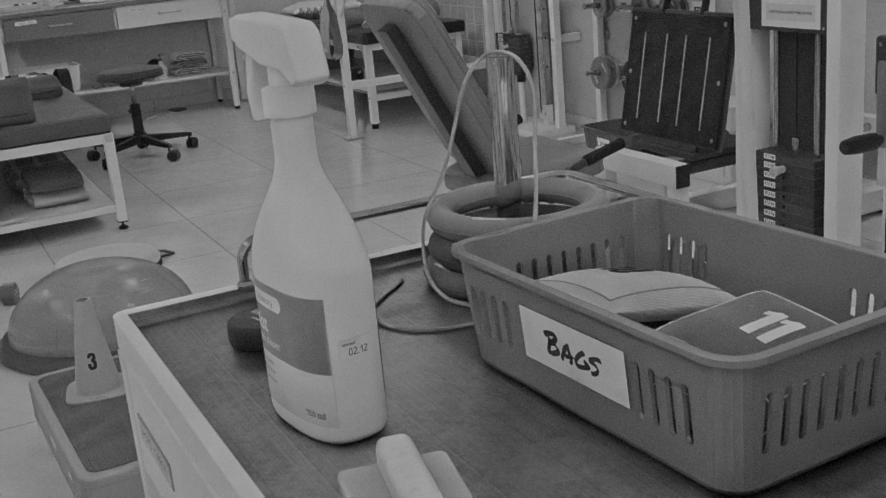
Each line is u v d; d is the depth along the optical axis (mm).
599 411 696
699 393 598
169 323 969
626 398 661
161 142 6054
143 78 5970
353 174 5365
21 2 7293
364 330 700
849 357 616
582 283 775
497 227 923
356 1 7625
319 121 6861
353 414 708
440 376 808
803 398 634
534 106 932
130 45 7671
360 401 709
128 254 4116
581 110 5878
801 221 3342
